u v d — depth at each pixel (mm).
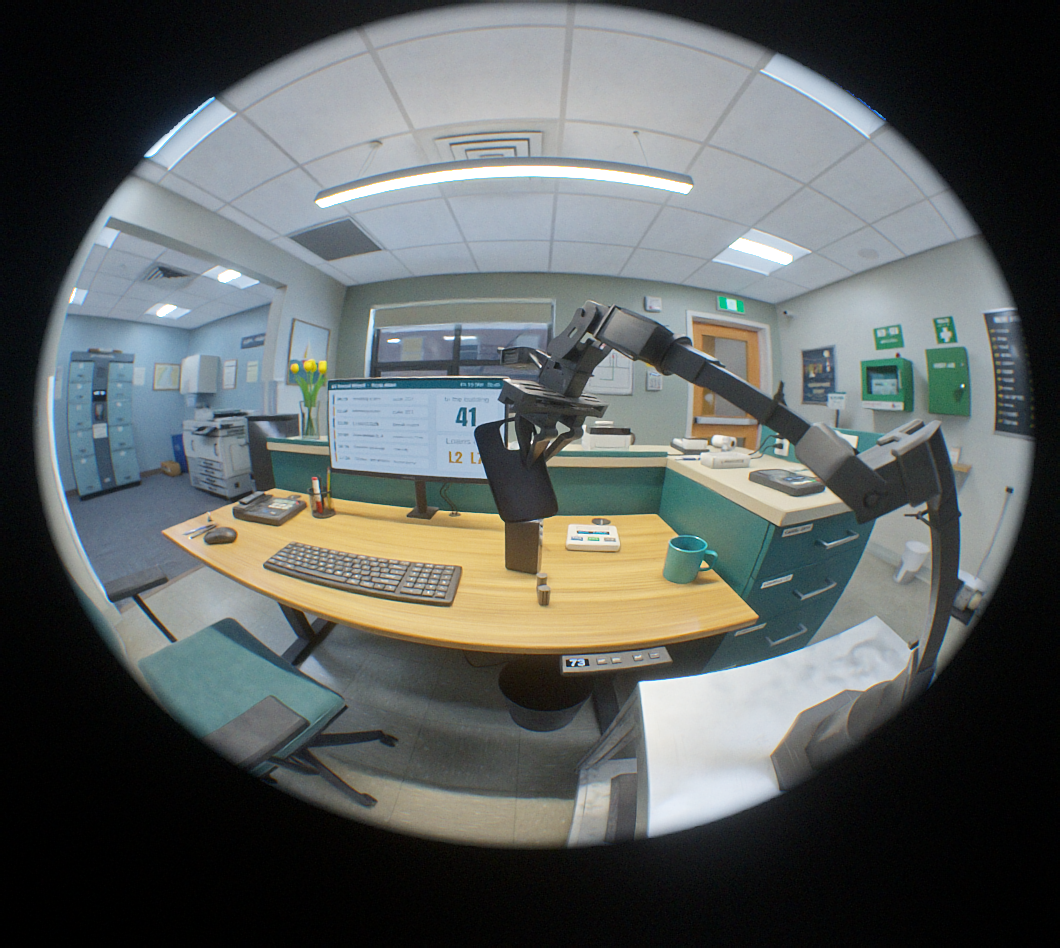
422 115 557
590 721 536
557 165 686
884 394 1139
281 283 1615
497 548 706
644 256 1995
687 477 805
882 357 1219
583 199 1310
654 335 224
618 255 2034
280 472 984
